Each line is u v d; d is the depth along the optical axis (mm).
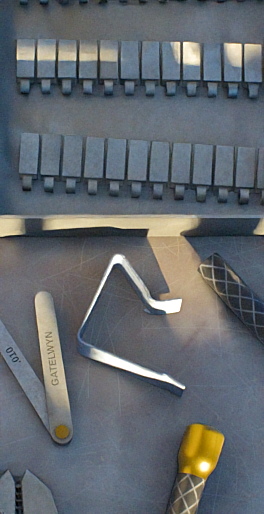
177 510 640
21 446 670
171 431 679
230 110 763
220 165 730
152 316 707
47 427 666
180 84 768
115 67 756
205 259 724
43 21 781
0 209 724
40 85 761
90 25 782
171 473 669
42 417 668
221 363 698
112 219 695
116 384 689
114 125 753
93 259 719
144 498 663
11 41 774
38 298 695
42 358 680
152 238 727
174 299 687
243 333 706
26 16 782
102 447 673
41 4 787
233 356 700
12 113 752
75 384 687
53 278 713
